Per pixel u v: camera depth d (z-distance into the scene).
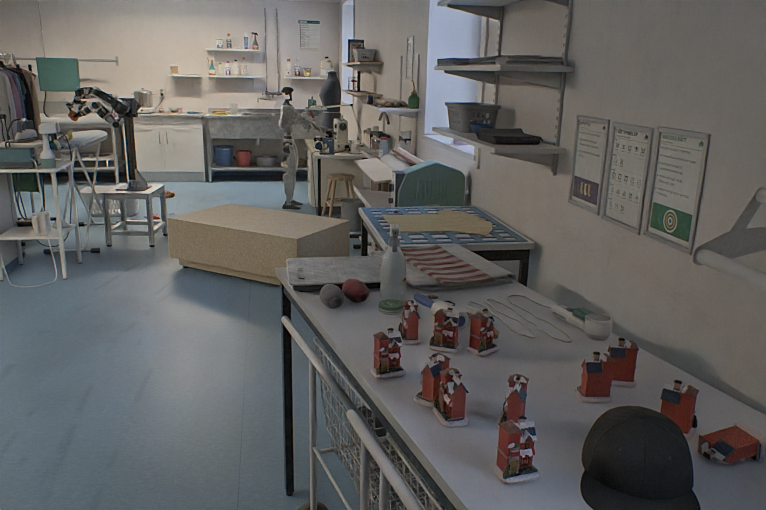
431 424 1.239
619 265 2.032
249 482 2.476
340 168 7.037
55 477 2.481
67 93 8.854
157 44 8.879
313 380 2.009
